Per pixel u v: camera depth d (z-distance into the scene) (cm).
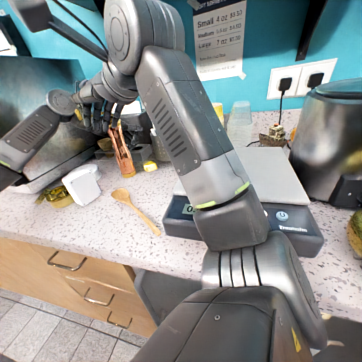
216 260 17.9
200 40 60.4
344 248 27.5
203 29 58.6
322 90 30.6
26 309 111.8
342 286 23.3
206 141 16.4
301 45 54.2
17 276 81.4
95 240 35.3
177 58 17.2
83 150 68.5
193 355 7.6
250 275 14.9
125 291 51.3
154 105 18.1
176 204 32.1
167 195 45.2
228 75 64.0
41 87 52.7
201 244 31.4
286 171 34.0
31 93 50.3
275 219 26.1
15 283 93.4
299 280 14.0
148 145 67.7
